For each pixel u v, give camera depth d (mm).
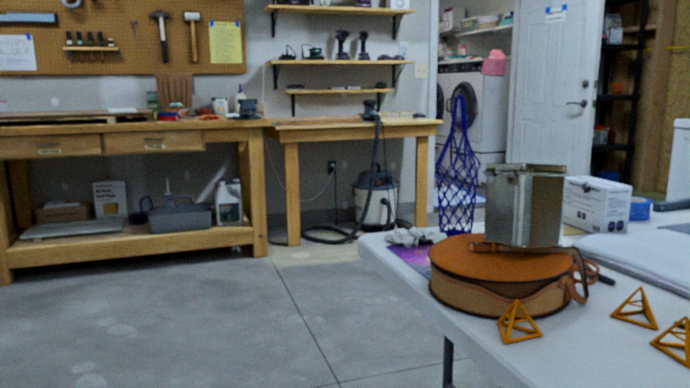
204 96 3731
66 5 3266
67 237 3150
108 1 3406
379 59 3923
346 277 3009
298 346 2224
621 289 924
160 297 2758
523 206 852
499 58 5303
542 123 4234
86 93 3496
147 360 2126
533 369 671
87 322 2476
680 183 3532
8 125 2896
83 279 3029
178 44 3587
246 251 3501
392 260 1090
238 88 3792
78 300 2732
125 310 2603
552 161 4173
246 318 2497
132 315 2545
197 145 3092
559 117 4064
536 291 800
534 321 805
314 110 3997
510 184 869
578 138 3911
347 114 4084
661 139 4439
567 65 3938
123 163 3654
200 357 2144
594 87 3758
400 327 2385
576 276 988
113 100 3555
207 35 3632
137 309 2613
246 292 2810
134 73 3539
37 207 3419
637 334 760
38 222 3385
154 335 2339
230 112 3809
